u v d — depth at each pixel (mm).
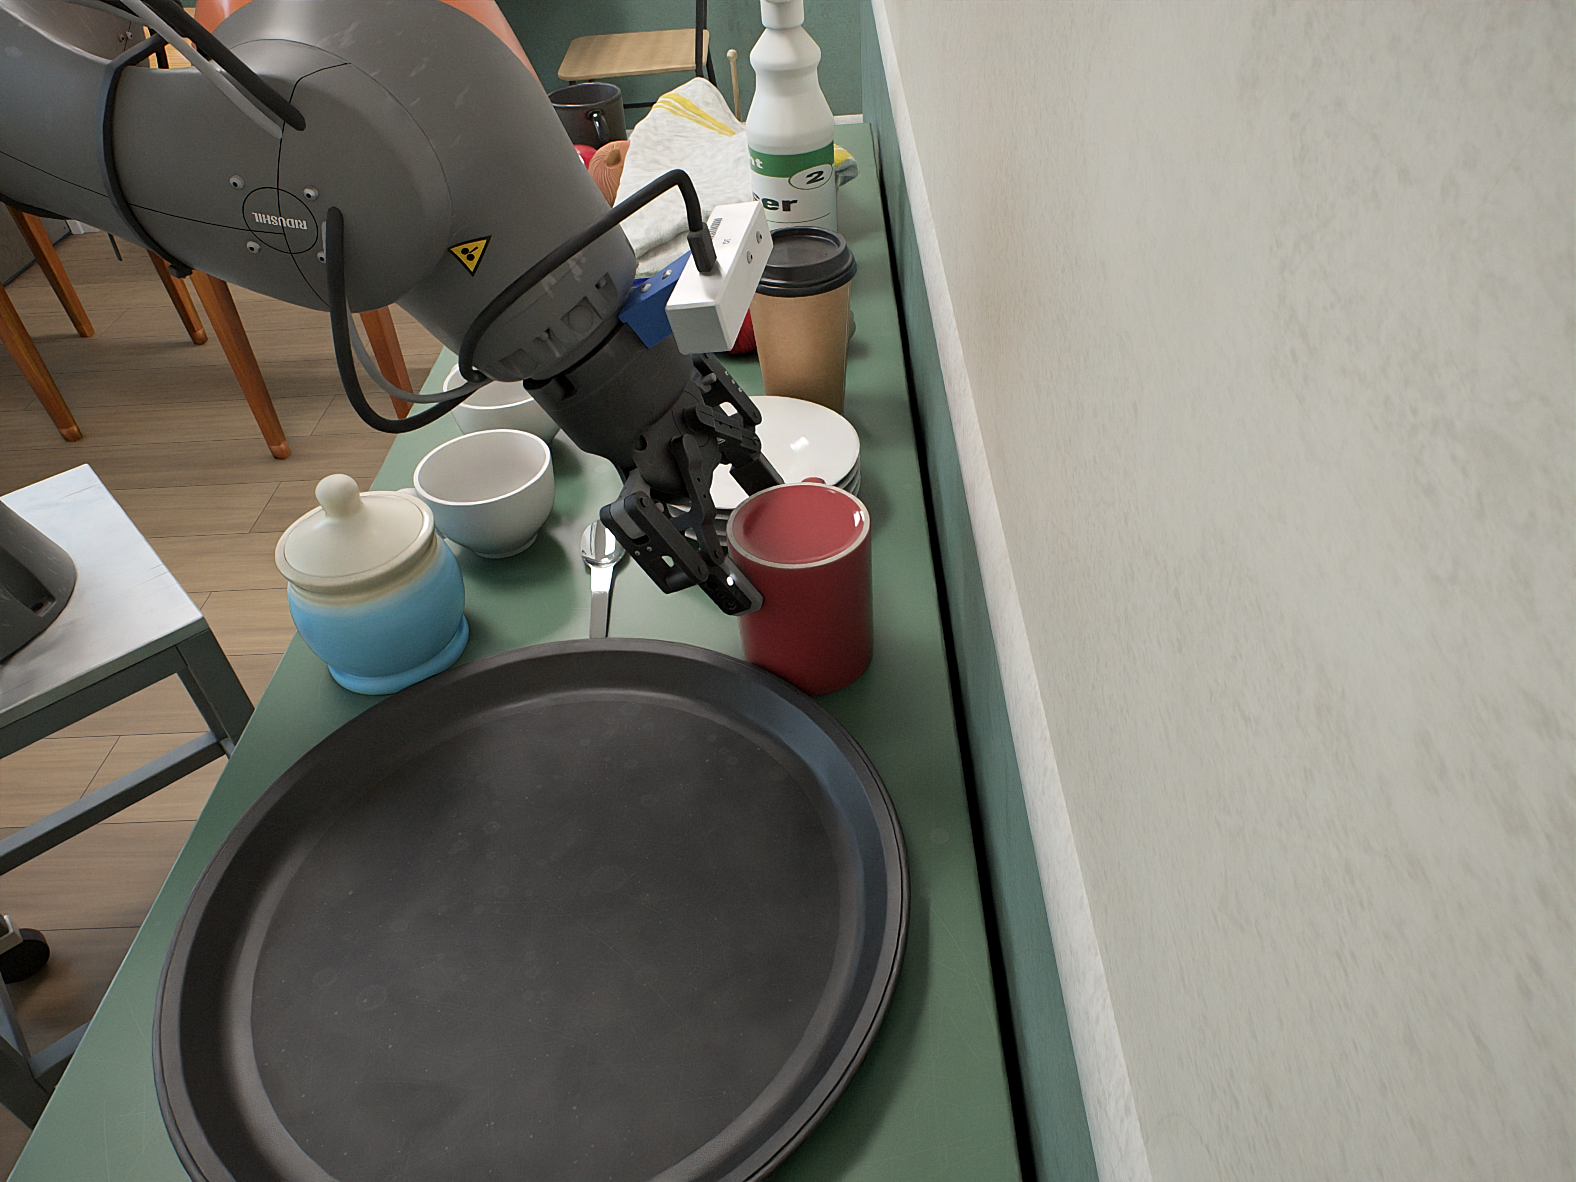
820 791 588
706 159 1154
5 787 1729
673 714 639
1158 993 257
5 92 417
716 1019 494
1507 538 114
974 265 525
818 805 582
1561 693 107
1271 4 168
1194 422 212
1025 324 393
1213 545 204
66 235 3494
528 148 462
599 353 517
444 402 526
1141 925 269
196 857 587
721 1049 483
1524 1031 116
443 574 657
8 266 3242
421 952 530
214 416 2578
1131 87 245
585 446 554
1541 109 106
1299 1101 176
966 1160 445
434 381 969
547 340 503
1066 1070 380
